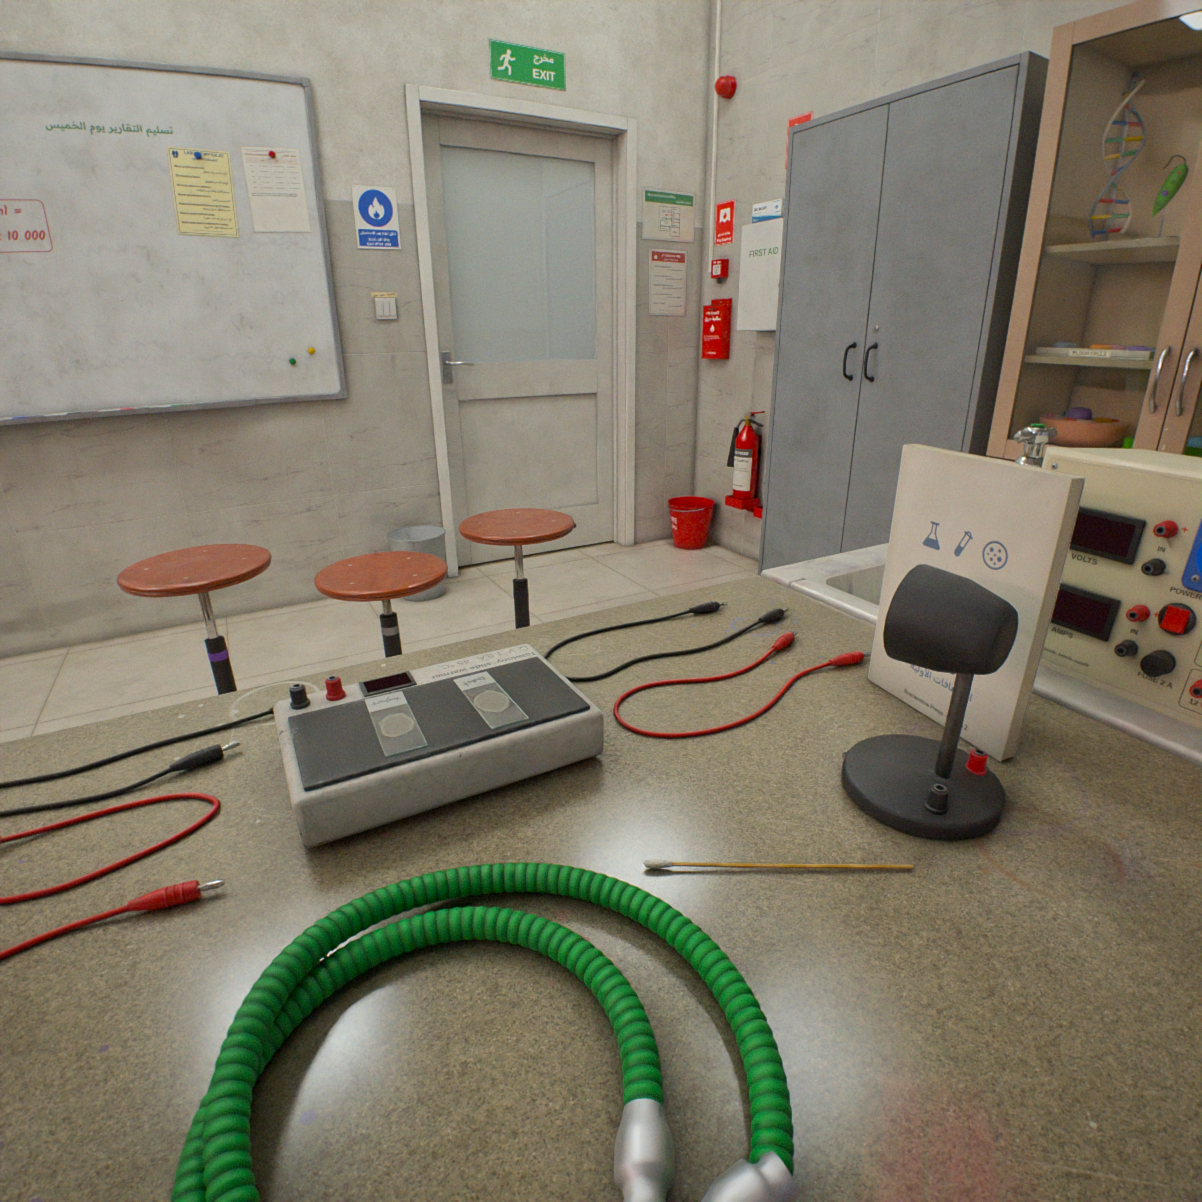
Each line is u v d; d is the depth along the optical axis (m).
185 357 2.511
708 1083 0.259
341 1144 0.236
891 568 0.527
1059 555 0.402
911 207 1.994
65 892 0.348
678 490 3.911
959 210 1.867
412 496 3.152
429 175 2.829
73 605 2.598
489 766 0.419
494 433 3.376
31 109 2.045
